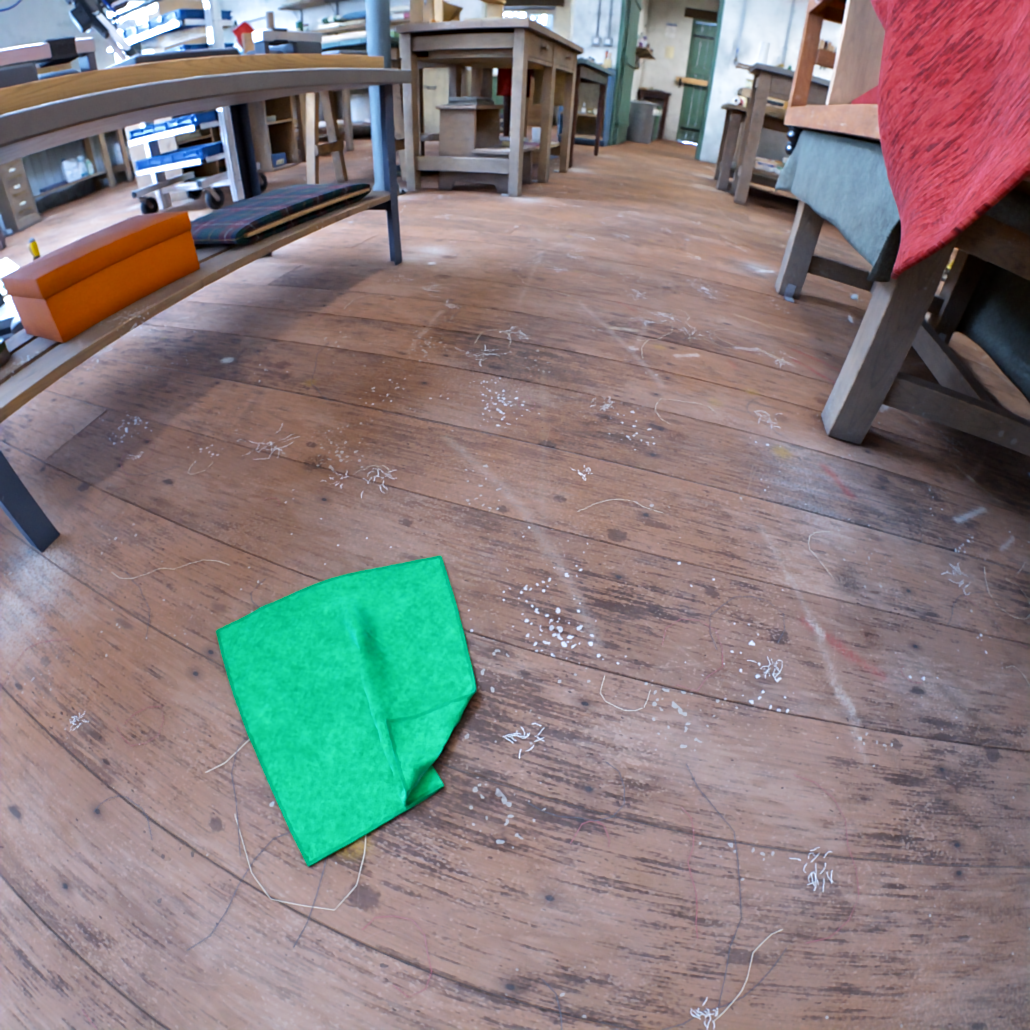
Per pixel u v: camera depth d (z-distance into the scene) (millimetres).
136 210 2577
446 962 300
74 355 549
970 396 723
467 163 2136
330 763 414
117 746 391
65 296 556
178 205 2484
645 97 6953
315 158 2297
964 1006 224
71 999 211
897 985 255
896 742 431
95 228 2303
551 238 1641
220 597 540
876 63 705
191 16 1514
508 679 494
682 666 510
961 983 240
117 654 466
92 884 289
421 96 3034
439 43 1751
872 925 300
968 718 441
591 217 1939
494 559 608
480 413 828
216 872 327
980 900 293
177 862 325
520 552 618
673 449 783
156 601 525
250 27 3144
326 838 363
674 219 2063
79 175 3806
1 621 466
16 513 504
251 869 335
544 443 777
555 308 1166
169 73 529
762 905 329
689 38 6042
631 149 4835
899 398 754
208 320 1110
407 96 1949
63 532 588
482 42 1714
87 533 591
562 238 1649
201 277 746
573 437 791
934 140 306
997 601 567
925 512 704
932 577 602
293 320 1093
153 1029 215
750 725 458
